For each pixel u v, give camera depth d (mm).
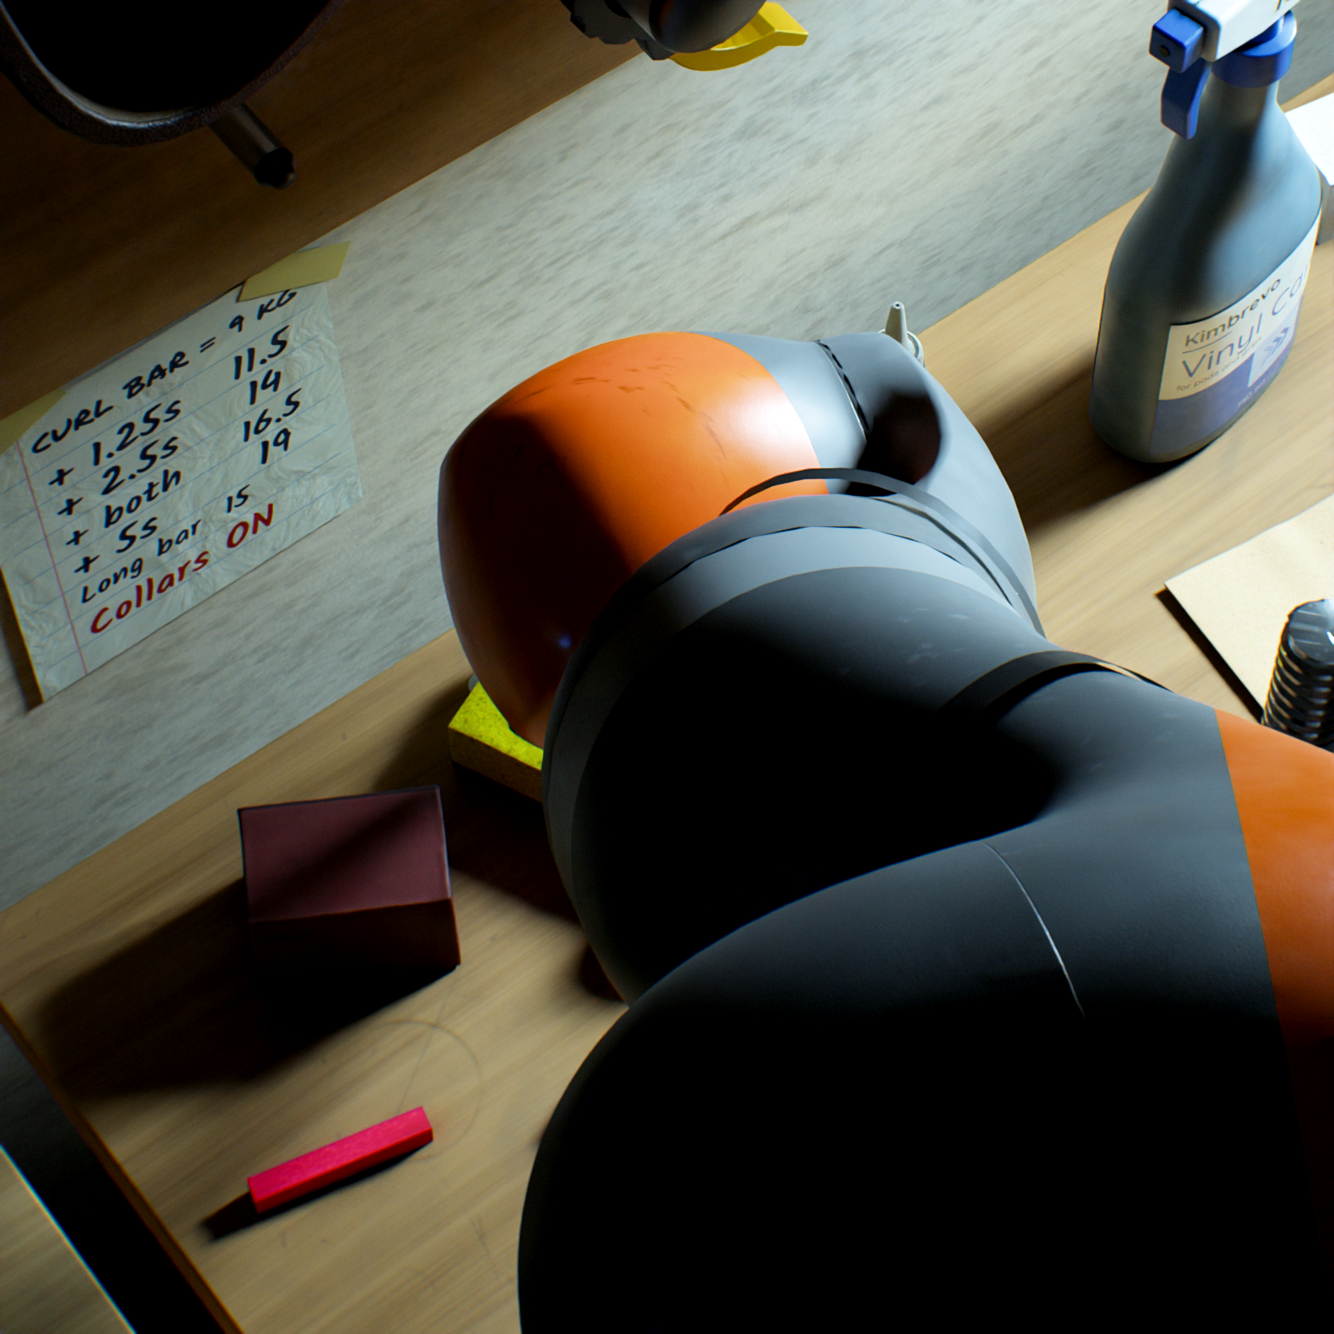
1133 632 1546
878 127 1595
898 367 1135
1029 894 749
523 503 1075
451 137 1369
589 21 1173
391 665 1629
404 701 1522
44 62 1042
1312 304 1648
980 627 902
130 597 1462
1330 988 731
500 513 1079
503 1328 1365
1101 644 1542
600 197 1493
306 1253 1381
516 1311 1369
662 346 1122
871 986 733
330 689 1609
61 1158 1731
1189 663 1537
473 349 1506
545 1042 1433
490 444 1090
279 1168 1390
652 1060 743
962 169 1666
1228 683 1532
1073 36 1651
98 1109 1414
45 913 1463
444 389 1512
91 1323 1344
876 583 926
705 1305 716
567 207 1483
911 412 1117
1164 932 737
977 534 1014
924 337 1635
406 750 1509
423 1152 1406
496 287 1488
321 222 1352
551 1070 1426
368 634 1600
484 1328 1365
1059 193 1739
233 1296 1371
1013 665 875
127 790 1557
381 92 1324
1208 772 806
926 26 1567
